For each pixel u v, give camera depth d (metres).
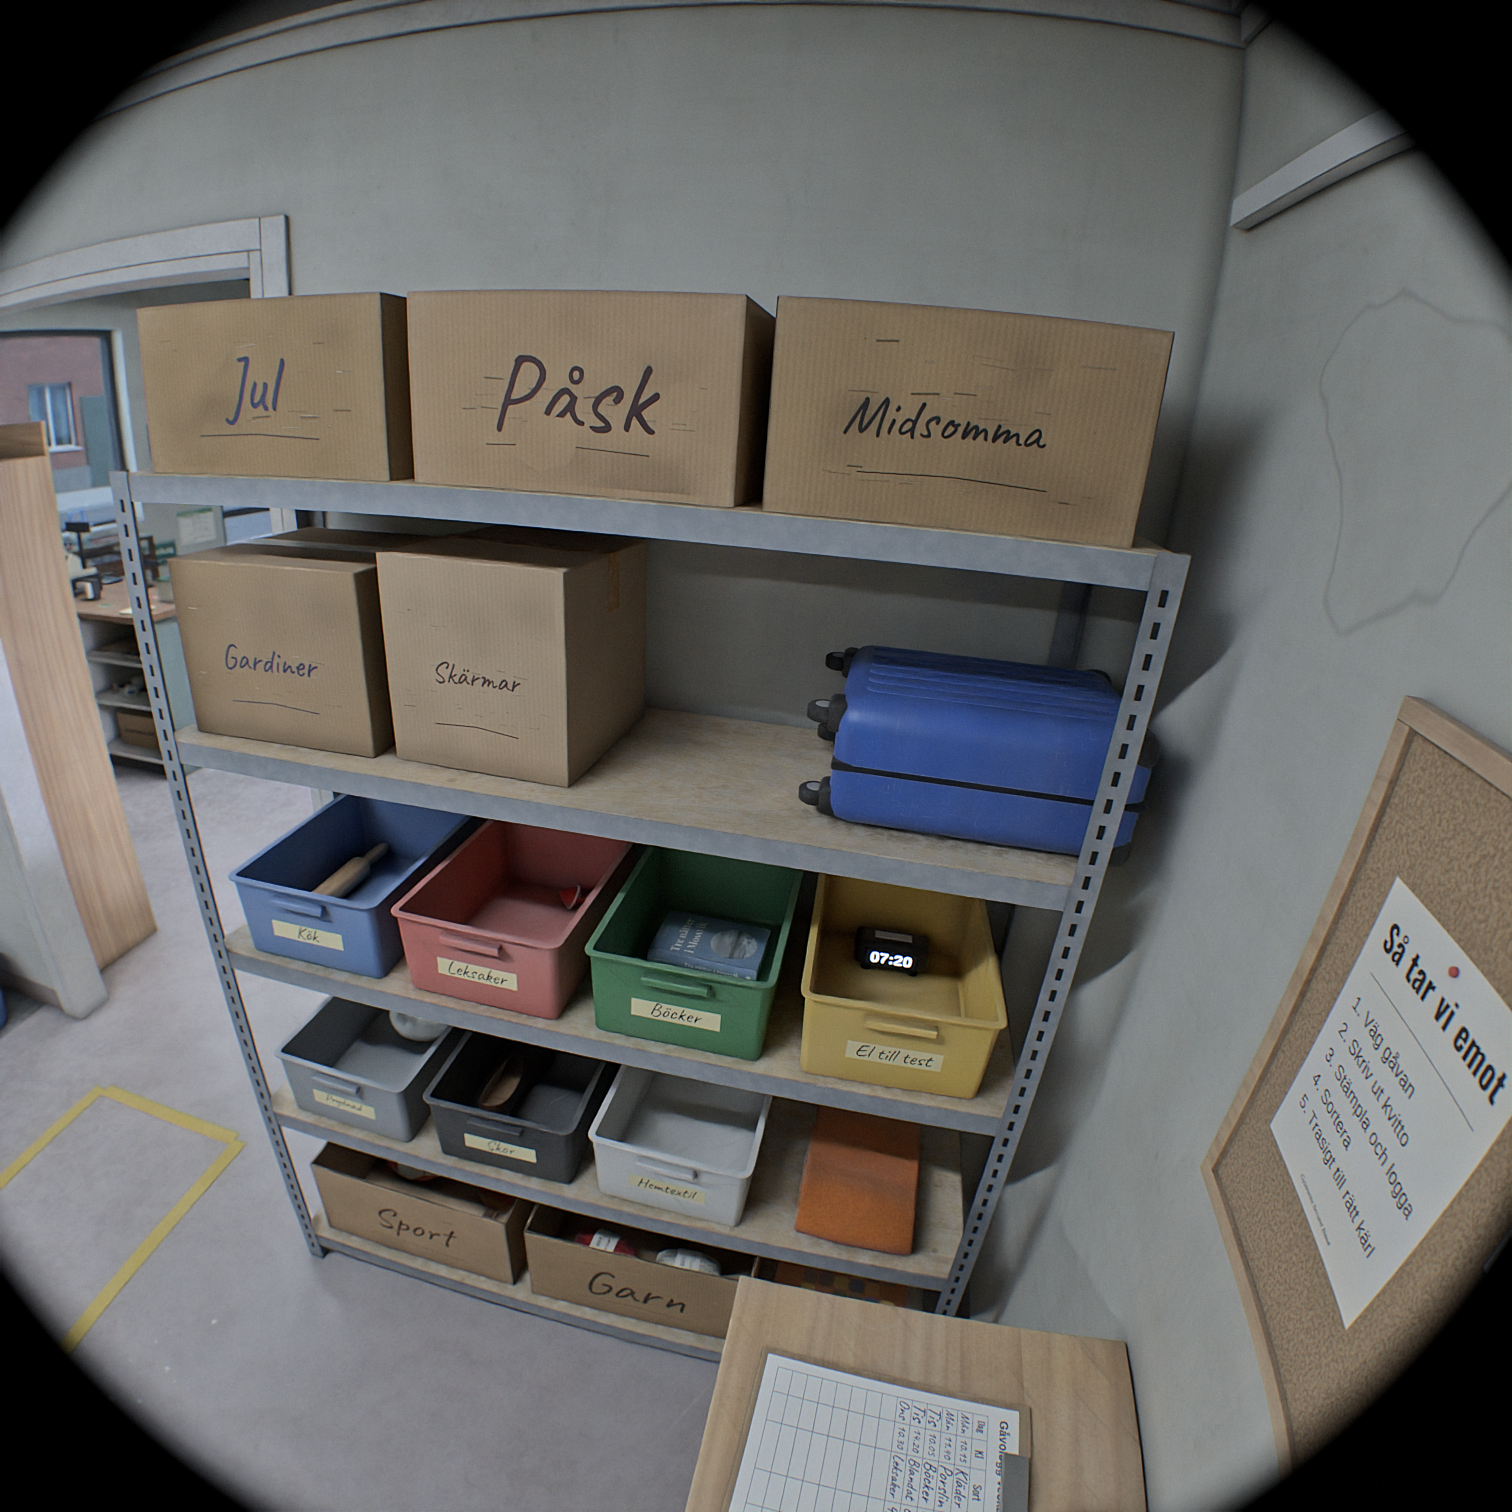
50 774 2.366
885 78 1.077
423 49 1.166
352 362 0.975
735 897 1.627
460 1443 1.452
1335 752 0.695
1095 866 1.008
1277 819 0.789
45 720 2.325
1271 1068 0.698
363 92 1.209
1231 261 1.039
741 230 1.201
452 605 1.115
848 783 1.093
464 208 1.261
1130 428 0.839
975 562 0.899
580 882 1.689
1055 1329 1.152
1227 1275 0.707
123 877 2.709
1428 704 0.555
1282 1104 0.665
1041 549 0.879
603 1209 1.478
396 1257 1.739
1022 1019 1.656
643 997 1.270
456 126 1.210
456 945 1.284
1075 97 1.036
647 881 1.543
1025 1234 1.428
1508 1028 0.415
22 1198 1.758
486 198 1.249
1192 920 0.963
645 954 1.510
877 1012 1.185
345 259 1.329
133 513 1.133
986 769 1.045
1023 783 1.042
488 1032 1.348
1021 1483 0.724
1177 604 0.869
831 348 0.865
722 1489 0.728
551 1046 1.330
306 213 1.308
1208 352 1.118
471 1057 1.654
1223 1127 0.755
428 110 1.206
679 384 0.913
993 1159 1.233
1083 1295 1.073
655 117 1.156
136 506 6.158
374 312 0.943
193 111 1.260
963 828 1.086
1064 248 1.122
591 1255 1.589
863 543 0.916
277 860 1.476
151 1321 1.559
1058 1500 0.715
